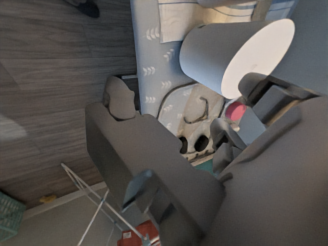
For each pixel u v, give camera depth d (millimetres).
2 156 1083
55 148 1211
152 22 213
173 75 281
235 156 101
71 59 909
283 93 72
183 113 355
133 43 1004
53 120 1075
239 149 110
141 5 197
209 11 239
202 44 198
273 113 74
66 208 1477
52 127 1101
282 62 453
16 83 875
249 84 111
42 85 926
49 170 1311
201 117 392
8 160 1116
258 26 146
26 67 851
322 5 369
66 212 1446
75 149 1297
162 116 331
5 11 723
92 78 1021
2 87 864
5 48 784
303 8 396
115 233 1297
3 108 921
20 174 1220
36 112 1000
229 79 177
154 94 287
